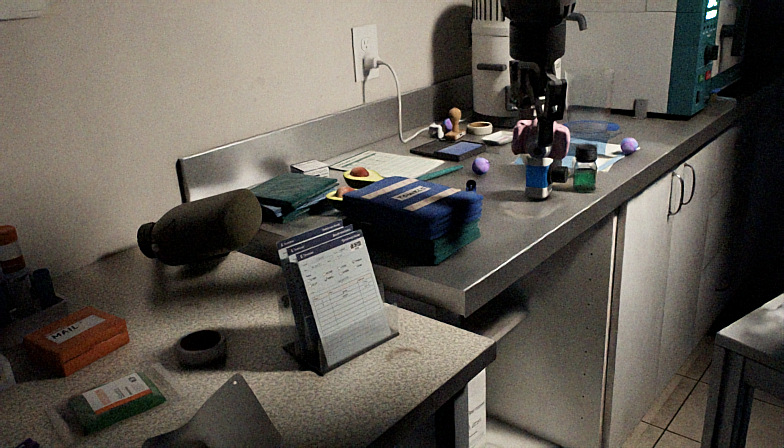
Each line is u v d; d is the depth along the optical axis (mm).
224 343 908
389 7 1693
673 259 1820
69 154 1154
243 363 888
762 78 2208
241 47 1378
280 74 1469
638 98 1808
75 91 1140
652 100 1786
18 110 1078
